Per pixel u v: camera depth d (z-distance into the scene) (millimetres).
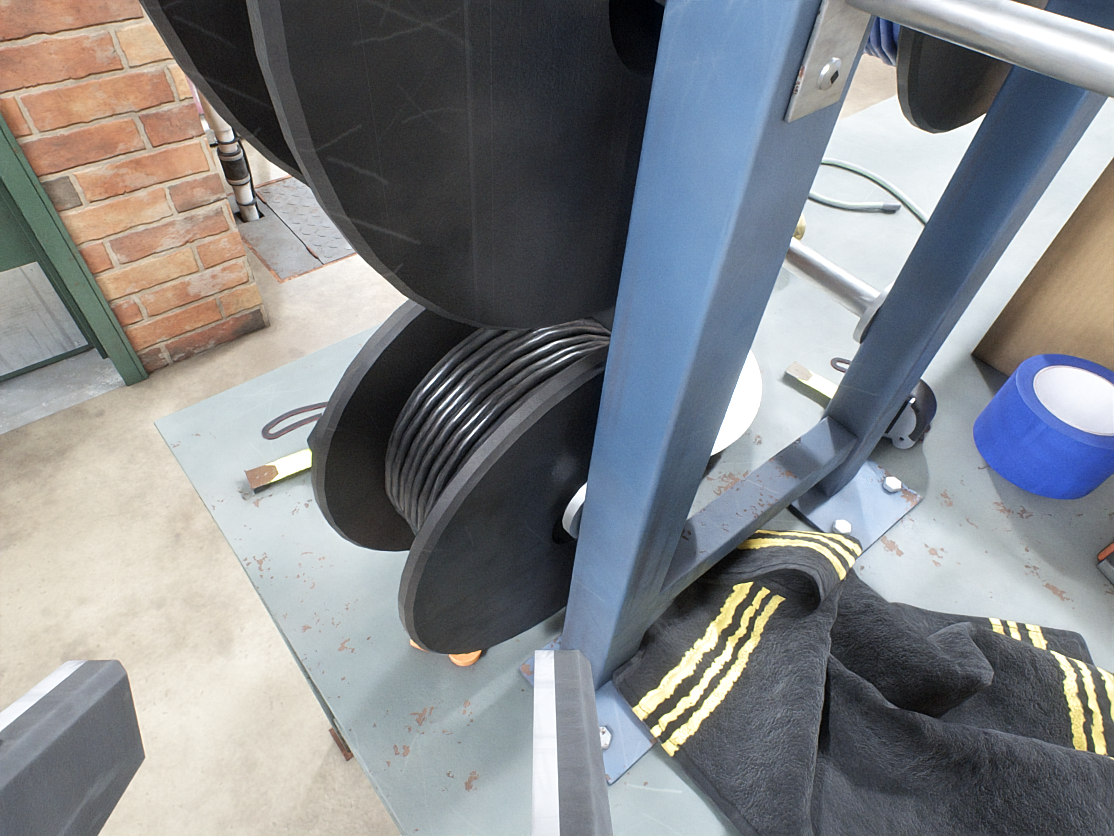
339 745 1266
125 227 1530
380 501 424
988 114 384
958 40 152
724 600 544
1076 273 644
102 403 1720
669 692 490
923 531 607
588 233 246
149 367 1775
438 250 205
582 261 254
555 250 240
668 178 213
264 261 2100
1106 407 642
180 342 1786
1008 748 464
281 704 1309
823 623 500
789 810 432
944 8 151
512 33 176
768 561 526
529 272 238
